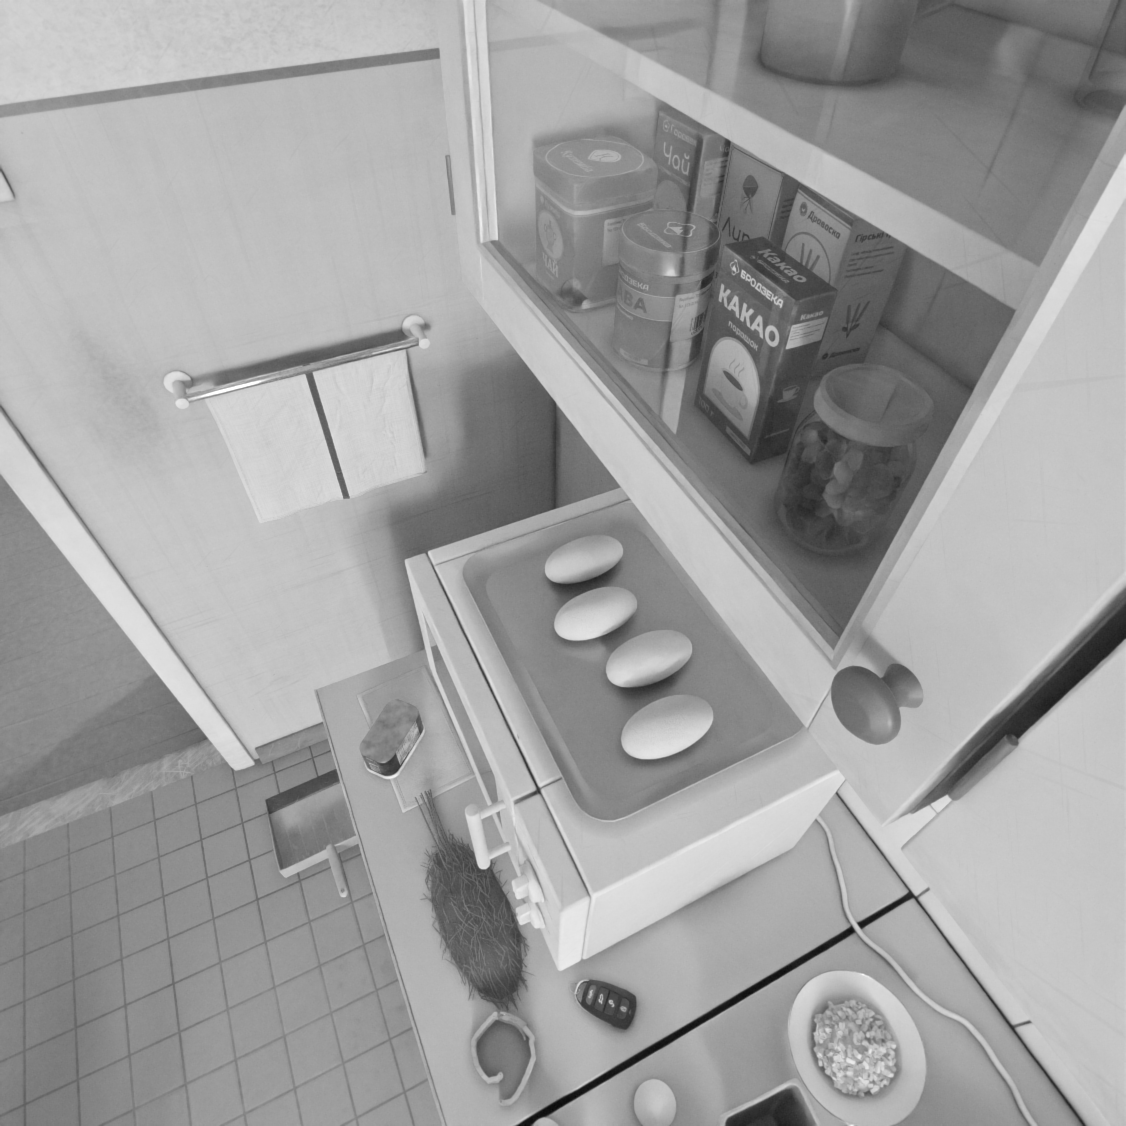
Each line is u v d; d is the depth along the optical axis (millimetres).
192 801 1803
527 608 821
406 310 1176
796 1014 768
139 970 1553
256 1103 1402
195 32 816
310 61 883
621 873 632
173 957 1571
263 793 1819
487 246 601
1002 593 240
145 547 1275
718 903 861
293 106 909
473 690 755
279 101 899
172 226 944
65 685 2019
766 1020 782
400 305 1166
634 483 483
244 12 822
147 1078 1426
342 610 1621
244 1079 1427
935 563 263
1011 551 232
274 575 1457
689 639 795
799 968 816
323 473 1269
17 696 1994
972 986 804
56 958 1565
